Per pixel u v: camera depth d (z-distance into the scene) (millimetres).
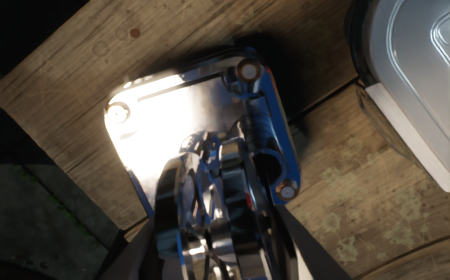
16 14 958
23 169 1114
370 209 227
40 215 1166
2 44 985
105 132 214
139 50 197
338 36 193
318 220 231
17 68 203
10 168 1112
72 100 208
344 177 220
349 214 229
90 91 206
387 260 239
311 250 71
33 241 1199
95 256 1214
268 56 197
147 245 82
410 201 225
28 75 204
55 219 1170
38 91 207
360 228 232
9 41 982
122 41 196
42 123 213
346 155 215
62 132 215
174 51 197
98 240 1199
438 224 229
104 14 192
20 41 981
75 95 207
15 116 212
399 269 241
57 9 951
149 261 75
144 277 71
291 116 208
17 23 965
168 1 189
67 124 213
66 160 221
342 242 236
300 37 193
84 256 1216
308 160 217
